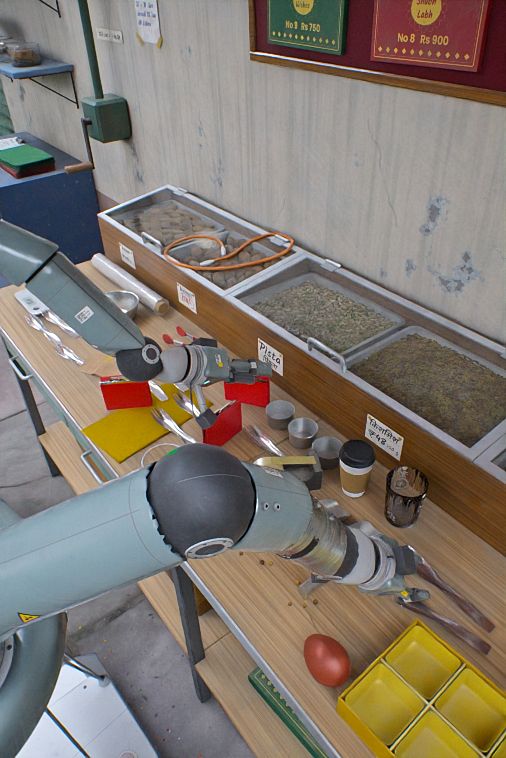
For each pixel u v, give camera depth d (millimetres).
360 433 1161
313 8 1212
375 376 1163
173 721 1523
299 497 517
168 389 1358
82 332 820
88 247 2762
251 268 1565
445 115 1093
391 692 796
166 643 1694
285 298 1439
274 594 927
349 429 1187
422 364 1179
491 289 1164
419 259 1283
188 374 904
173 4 1635
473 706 779
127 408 1310
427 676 812
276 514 489
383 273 1389
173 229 1784
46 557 462
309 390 1251
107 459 1184
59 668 746
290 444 1202
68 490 2185
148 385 1290
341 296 1427
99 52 2101
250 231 1679
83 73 2278
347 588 932
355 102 1253
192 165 1895
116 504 456
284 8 1276
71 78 2367
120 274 1760
